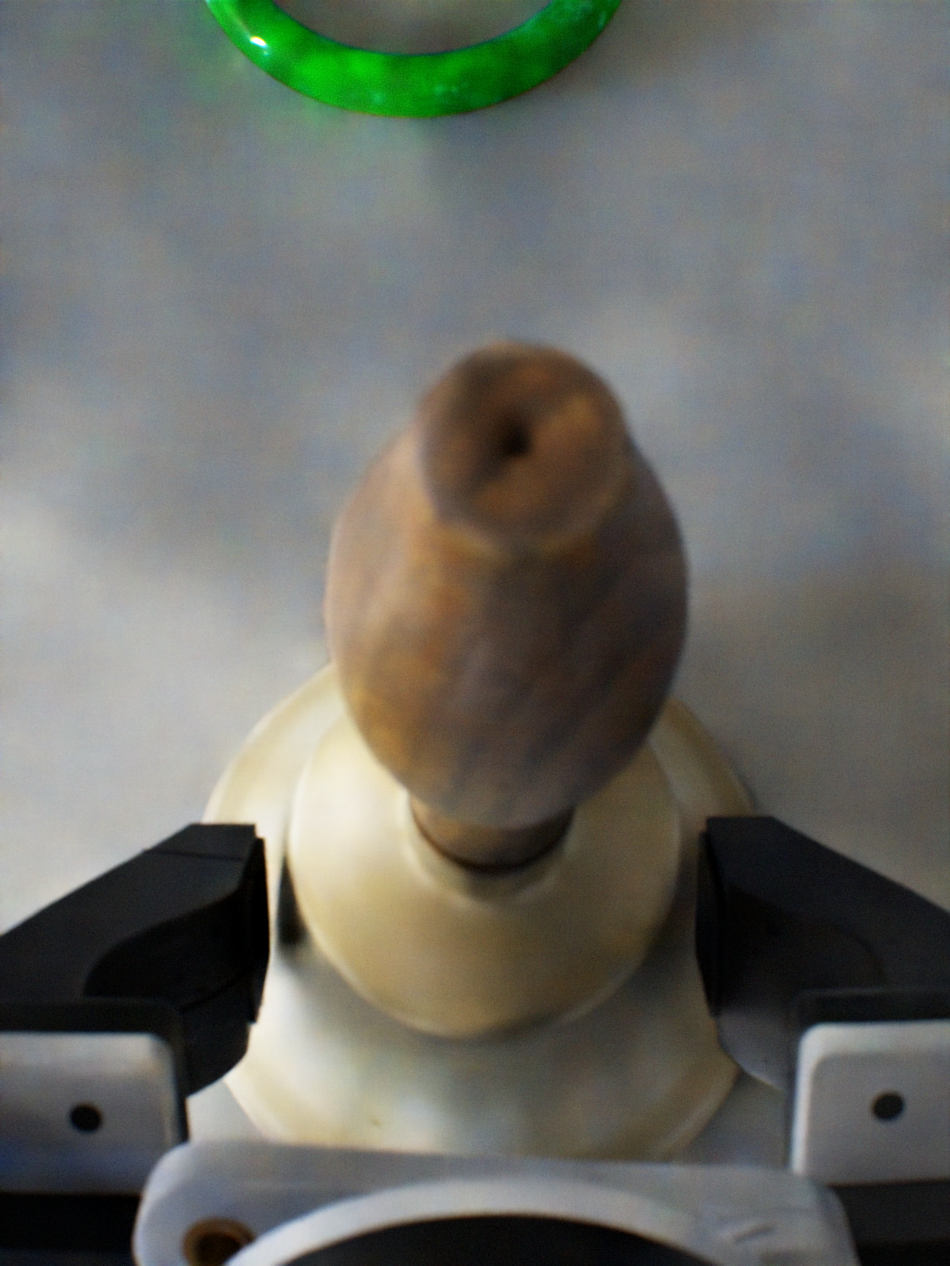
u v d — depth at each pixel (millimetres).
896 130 292
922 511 273
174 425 274
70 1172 151
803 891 201
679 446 275
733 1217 133
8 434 273
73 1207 150
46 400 275
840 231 286
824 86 294
